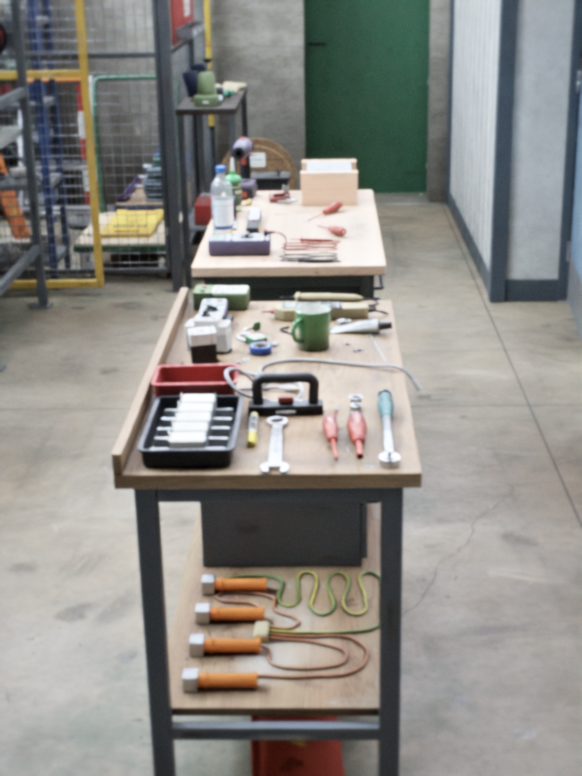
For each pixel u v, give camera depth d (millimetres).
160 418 2393
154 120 8128
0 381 5022
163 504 3890
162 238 6532
